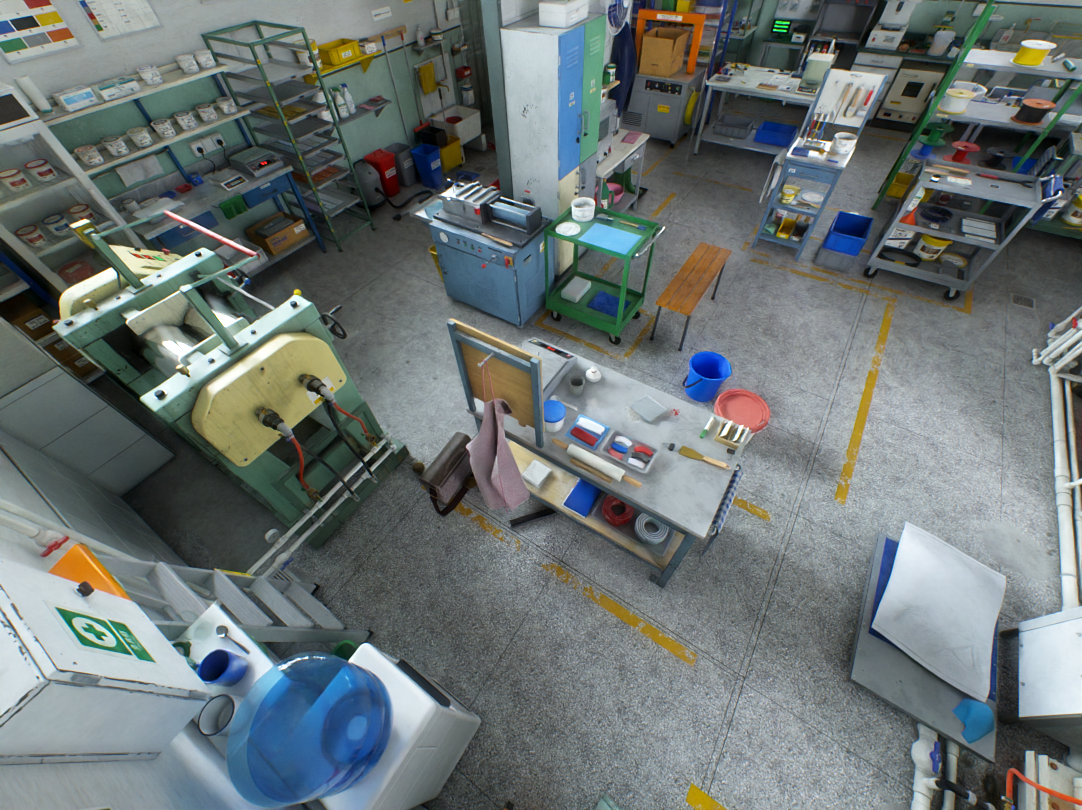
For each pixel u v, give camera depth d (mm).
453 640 2224
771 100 6484
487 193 3234
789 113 6229
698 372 3177
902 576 2163
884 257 3718
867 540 2454
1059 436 2760
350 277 4197
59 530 1488
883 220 4442
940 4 5195
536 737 1968
